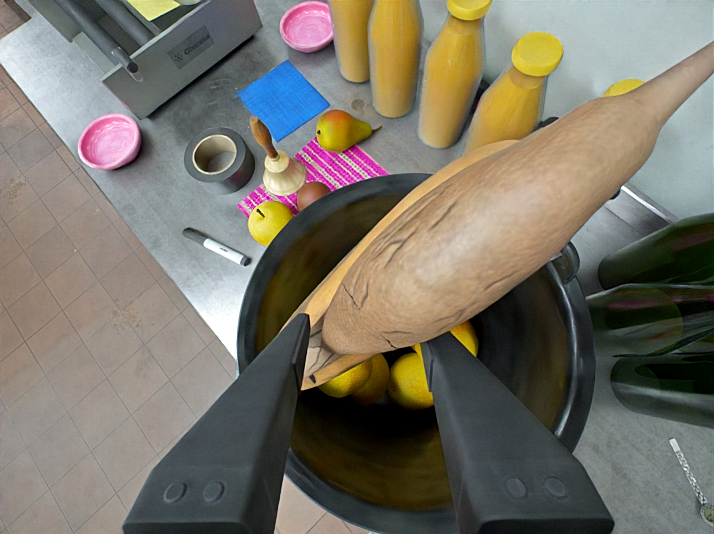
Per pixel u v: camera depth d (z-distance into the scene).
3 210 1.764
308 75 0.724
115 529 1.326
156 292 1.578
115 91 0.637
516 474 0.082
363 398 0.449
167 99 0.716
